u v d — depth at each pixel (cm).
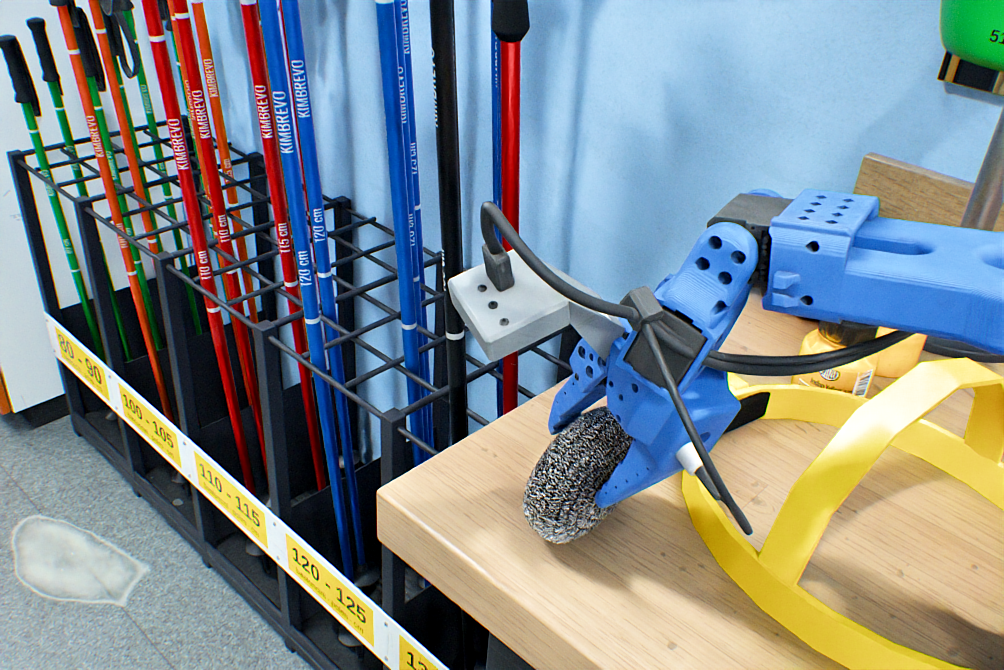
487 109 122.3
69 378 183.5
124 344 186.4
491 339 33.8
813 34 88.1
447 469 53.4
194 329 202.4
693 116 100.6
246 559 159.4
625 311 34.1
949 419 61.0
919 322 30.9
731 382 58.8
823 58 88.2
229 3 156.3
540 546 48.6
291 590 141.5
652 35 100.5
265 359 117.6
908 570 48.9
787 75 91.4
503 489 52.3
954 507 53.4
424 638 128.7
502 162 85.7
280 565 138.1
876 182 86.7
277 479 128.6
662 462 39.1
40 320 182.7
